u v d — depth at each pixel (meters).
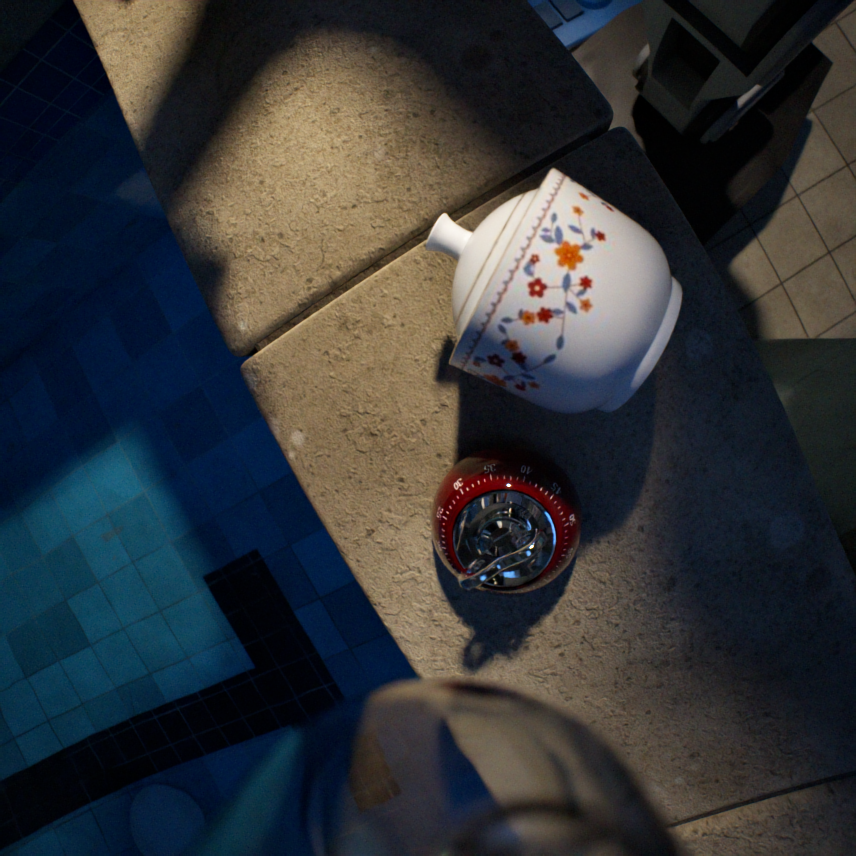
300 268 0.319
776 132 0.815
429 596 0.314
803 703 0.264
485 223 0.220
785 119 0.808
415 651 0.319
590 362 0.196
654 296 0.191
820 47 0.918
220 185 0.328
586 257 0.188
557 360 0.200
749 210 0.987
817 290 0.962
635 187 0.272
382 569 0.320
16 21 0.399
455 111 0.292
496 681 0.308
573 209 0.194
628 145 0.271
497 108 0.286
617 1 0.980
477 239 0.217
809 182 0.948
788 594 0.264
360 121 0.305
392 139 0.301
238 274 0.329
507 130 0.286
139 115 0.341
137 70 0.340
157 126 0.338
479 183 0.292
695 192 0.863
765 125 0.819
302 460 0.326
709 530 0.274
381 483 0.316
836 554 0.256
